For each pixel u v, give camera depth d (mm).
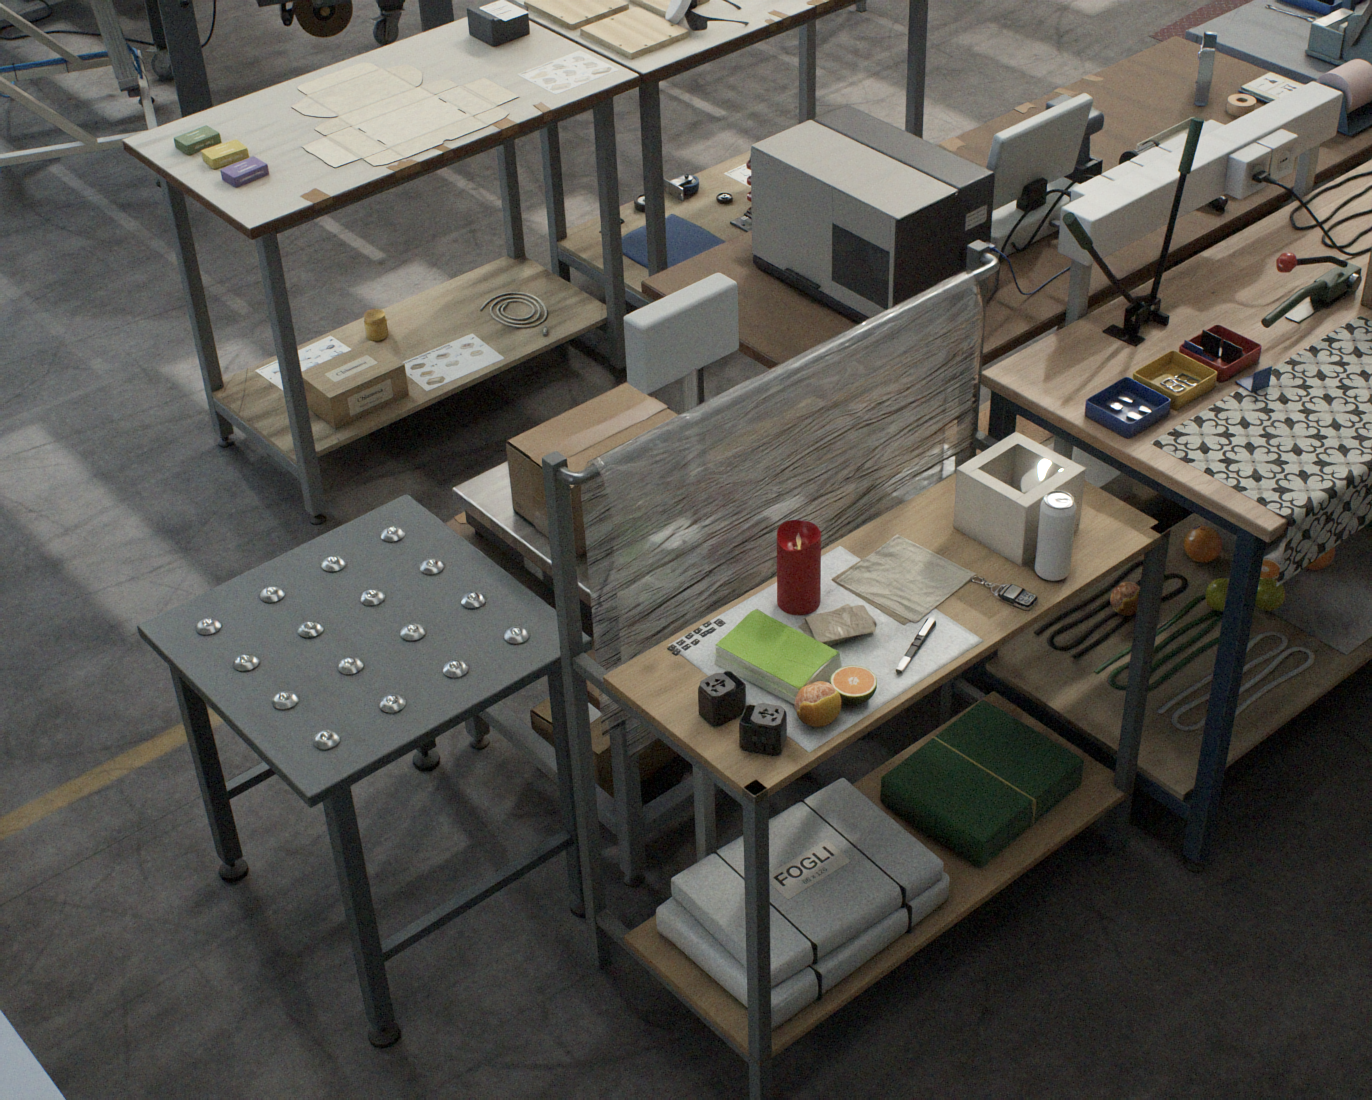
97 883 4133
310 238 6220
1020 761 3964
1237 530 3548
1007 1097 3645
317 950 3973
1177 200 3869
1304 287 3953
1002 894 4026
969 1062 3708
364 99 4947
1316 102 4212
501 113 4861
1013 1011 3796
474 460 5262
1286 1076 3660
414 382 5234
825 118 4121
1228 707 3777
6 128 6895
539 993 3869
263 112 4917
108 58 6875
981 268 3610
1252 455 3630
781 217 4064
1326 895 3994
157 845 4212
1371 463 3598
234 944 3992
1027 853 3866
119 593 4877
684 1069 3718
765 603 3476
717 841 4166
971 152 4583
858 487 3983
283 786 4337
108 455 5338
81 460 5324
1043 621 4400
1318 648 4300
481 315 5483
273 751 3430
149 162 4752
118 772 4388
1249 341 3870
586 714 3511
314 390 5076
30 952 3994
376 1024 3740
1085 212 3880
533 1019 3821
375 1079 3724
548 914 4025
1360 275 4105
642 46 5098
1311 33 4886
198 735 3880
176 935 4016
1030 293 4077
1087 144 4364
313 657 3618
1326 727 4369
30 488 5232
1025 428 4970
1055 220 4247
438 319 5474
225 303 5931
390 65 5104
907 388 3839
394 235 6216
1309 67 4868
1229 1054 3702
